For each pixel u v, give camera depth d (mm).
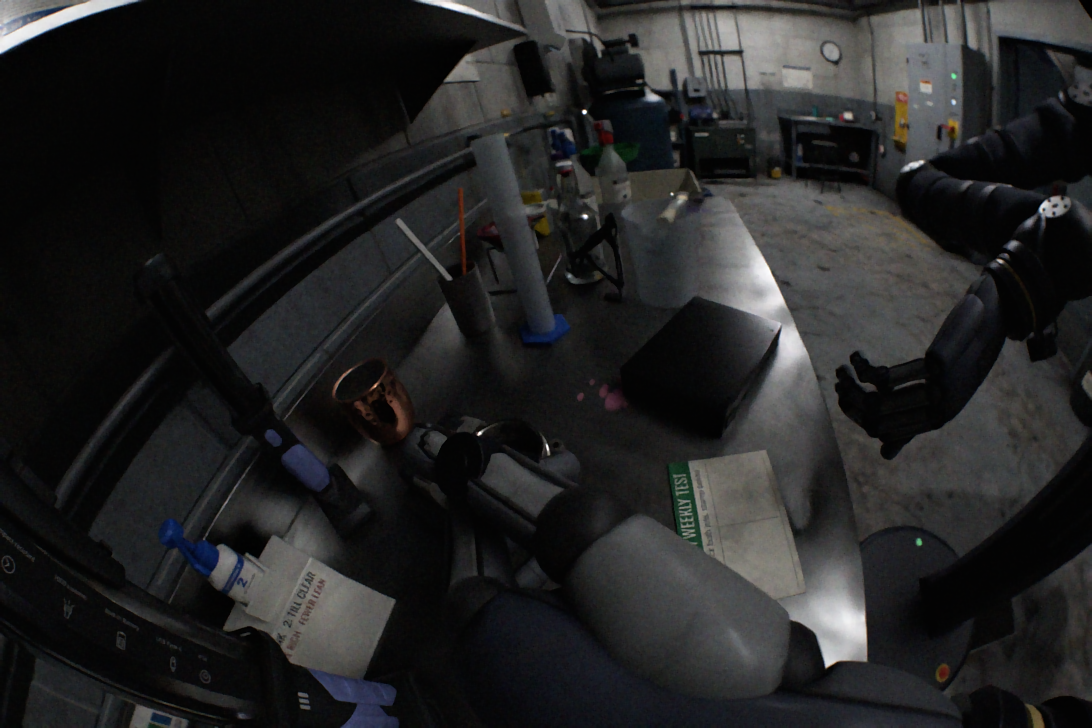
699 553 54
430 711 190
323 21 190
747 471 308
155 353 246
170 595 212
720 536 271
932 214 213
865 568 604
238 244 334
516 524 70
